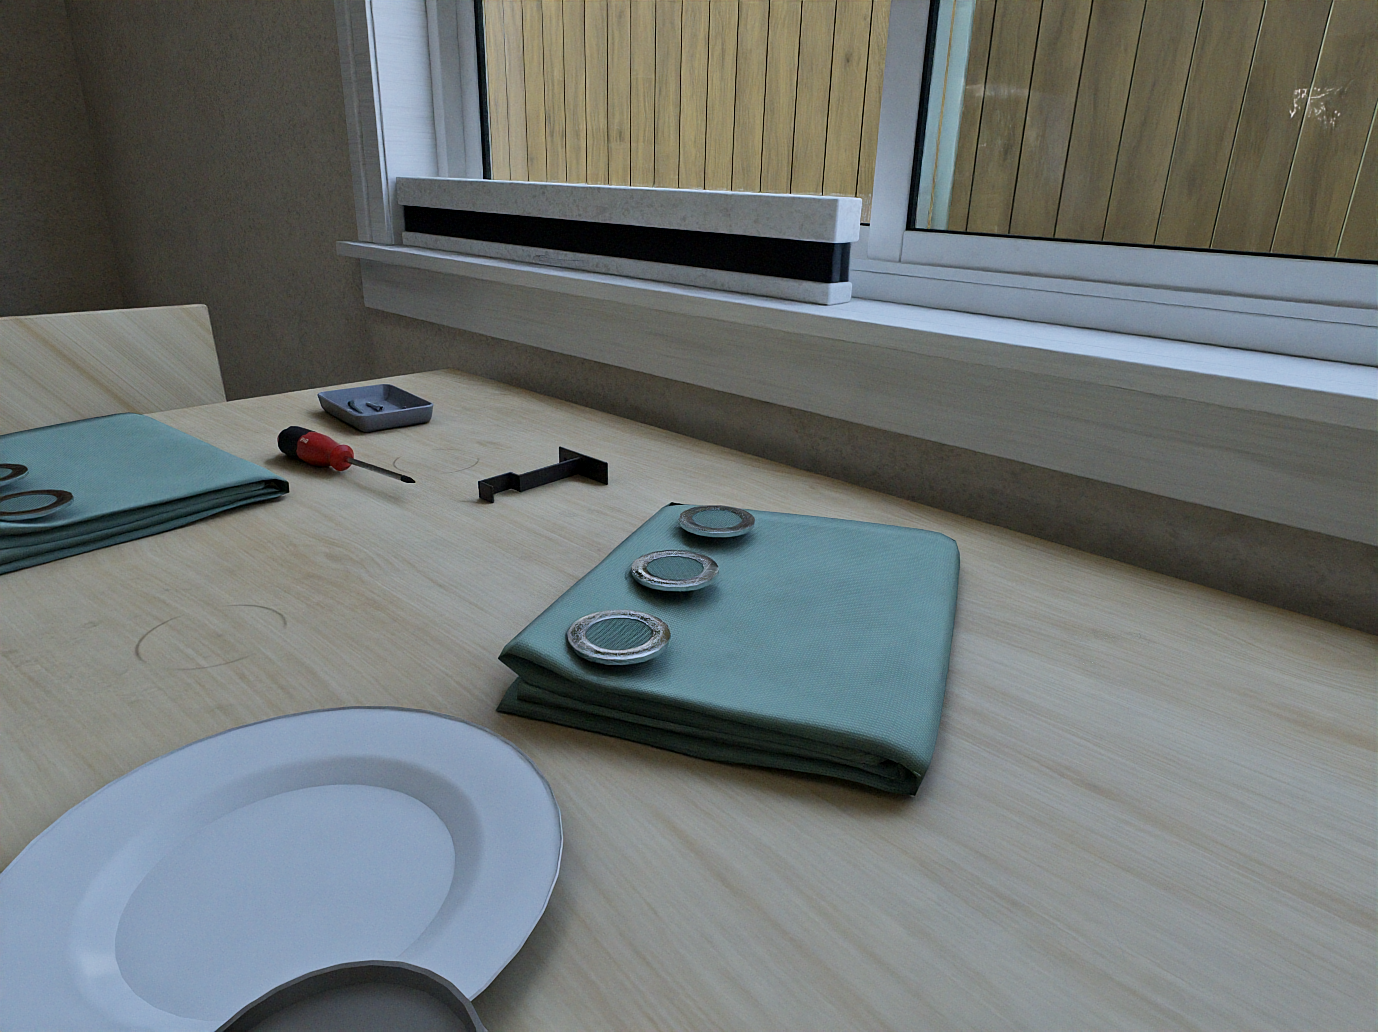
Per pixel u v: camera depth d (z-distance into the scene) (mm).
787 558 636
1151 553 738
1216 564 706
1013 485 807
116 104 2125
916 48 865
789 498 802
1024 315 850
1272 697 511
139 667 505
